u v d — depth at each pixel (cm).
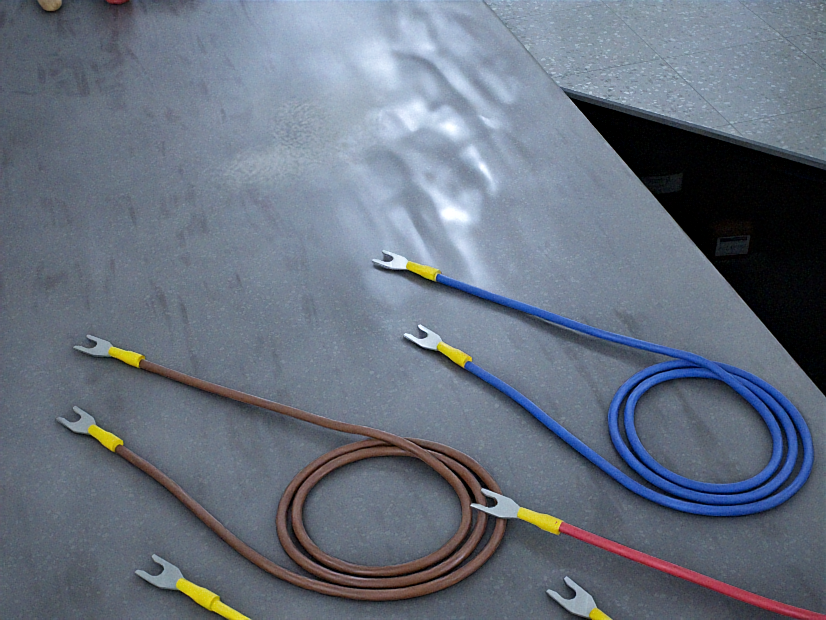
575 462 52.4
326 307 61.3
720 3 285.3
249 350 58.9
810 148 233.6
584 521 49.8
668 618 45.8
